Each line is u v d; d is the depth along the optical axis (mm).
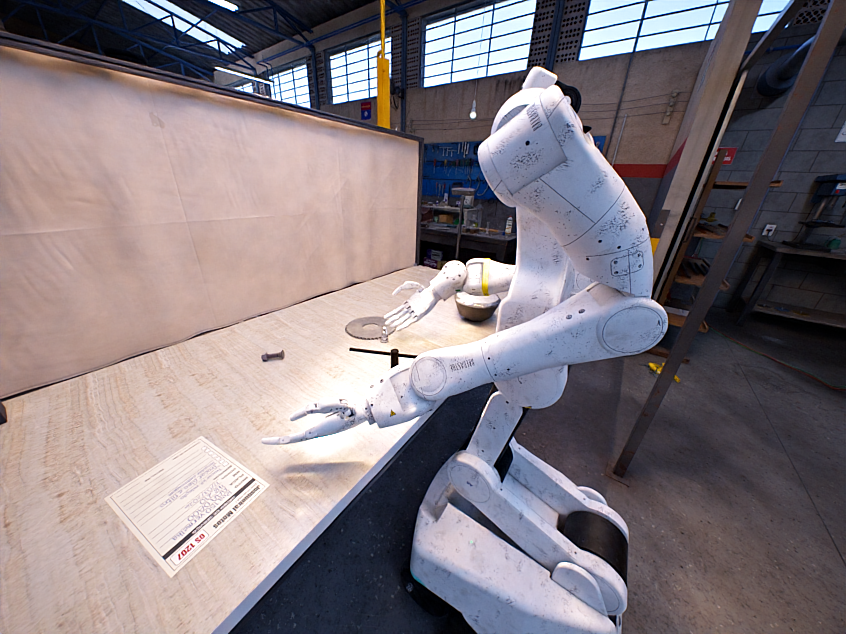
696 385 2111
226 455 532
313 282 1257
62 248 645
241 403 658
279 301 1131
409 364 532
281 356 814
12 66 532
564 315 415
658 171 3583
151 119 713
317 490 481
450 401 1854
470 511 941
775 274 3260
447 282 855
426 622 905
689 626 913
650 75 3356
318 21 5909
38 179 593
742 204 883
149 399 656
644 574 1040
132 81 668
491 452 777
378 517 1190
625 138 3671
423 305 891
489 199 4907
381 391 512
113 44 8011
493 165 338
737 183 1852
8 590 343
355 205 1330
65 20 7057
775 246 2833
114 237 714
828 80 2655
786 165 2968
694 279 2212
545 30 3824
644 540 1145
